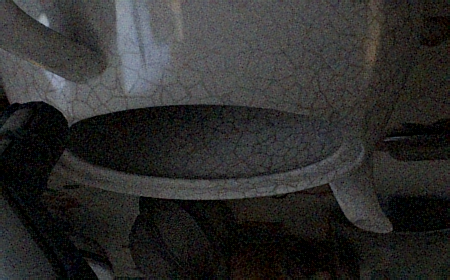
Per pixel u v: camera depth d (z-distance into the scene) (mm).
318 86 339
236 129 437
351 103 348
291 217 747
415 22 368
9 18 308
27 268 188
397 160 635
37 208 203
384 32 352
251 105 333
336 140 409
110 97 335
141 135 431
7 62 361
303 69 336
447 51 499
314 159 409
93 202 730
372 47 349
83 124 419
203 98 330
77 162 391
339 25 339
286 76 334
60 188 704
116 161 416
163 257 707
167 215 710
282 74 333
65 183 694
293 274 782
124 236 805
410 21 363
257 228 774
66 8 338
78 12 336
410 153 600
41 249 191
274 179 409
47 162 227
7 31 311
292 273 781
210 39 328
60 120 240
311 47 336
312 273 790
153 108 440
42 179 220
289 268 782
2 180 207
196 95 330
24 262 189
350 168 388
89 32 335
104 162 411
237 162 426
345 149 379
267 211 736
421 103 556
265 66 332
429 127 586
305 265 789
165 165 424
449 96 546
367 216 446
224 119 440
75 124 416
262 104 333
